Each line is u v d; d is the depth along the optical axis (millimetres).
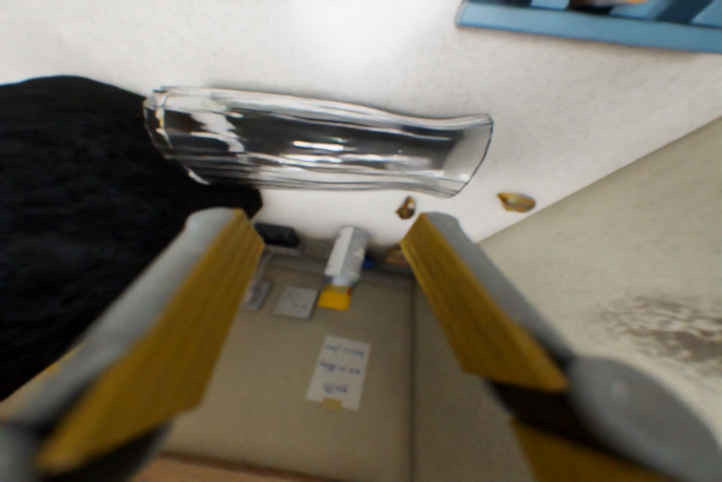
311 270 462
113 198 113
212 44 109
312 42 102
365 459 282
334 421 305
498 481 164
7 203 90
